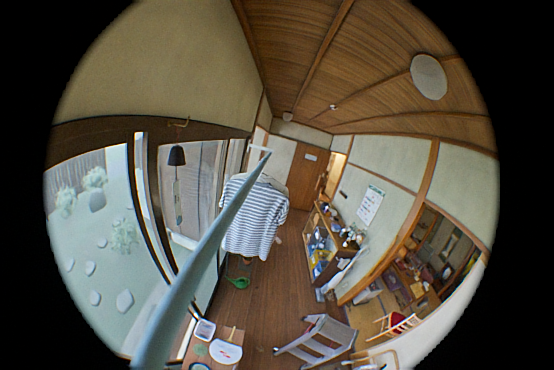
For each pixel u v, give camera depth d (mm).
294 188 4097
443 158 481
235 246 1117
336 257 1508
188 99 357
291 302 1436
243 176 1029
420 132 738
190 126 417
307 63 711
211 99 504
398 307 1001
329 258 2170
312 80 967
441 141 479
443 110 238
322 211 2433
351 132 2461
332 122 2297
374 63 394
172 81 243
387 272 1999
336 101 1261
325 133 3551
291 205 4294
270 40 513
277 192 920
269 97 1857
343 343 439
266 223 1032
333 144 3480
